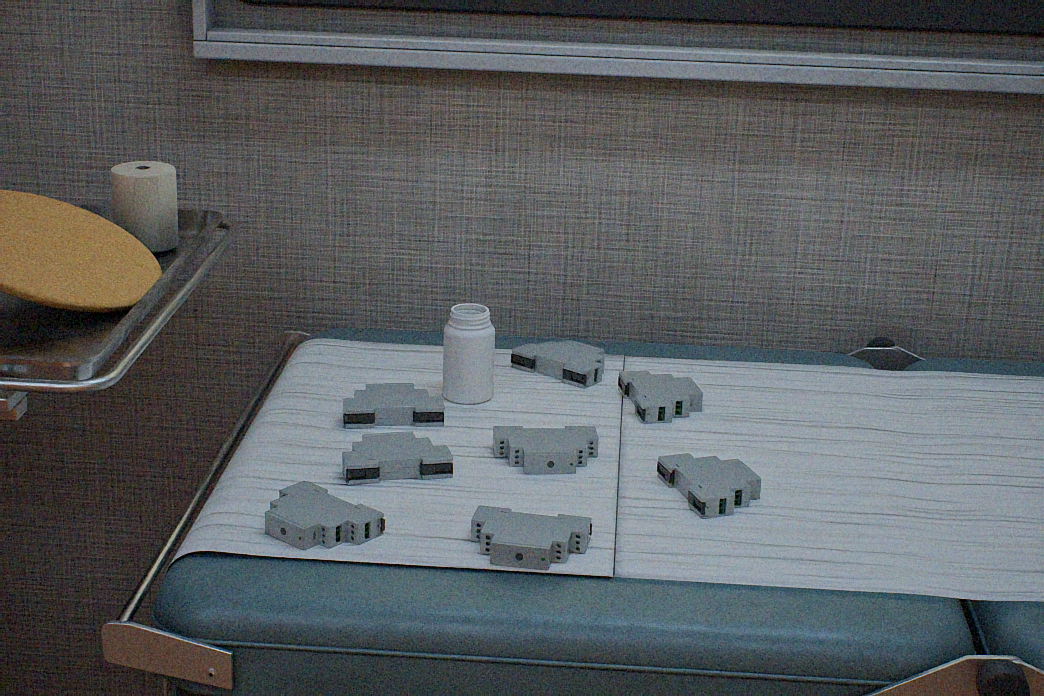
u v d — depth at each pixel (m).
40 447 2.014
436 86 1.844
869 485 1.496
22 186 1.913
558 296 1.910
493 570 1.332
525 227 1.887
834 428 1.617
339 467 1.500
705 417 1.634
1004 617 1.298
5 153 1.902
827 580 1.327
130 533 2.042
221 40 1.802
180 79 1.861
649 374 1.685
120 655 1.282
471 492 1.460
